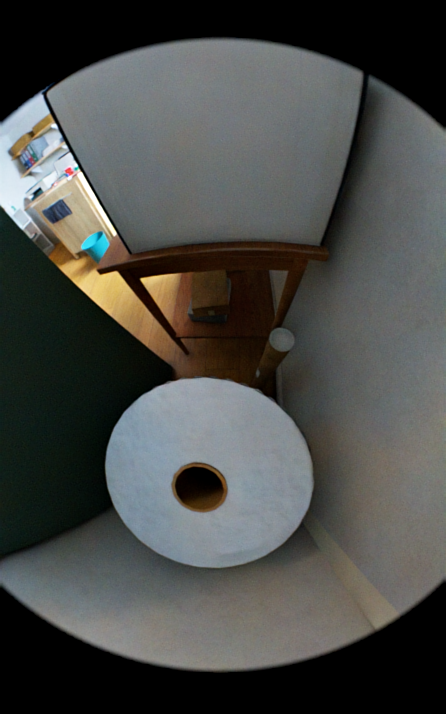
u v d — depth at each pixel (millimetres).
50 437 269
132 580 149
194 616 88
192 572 207
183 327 860
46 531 159
